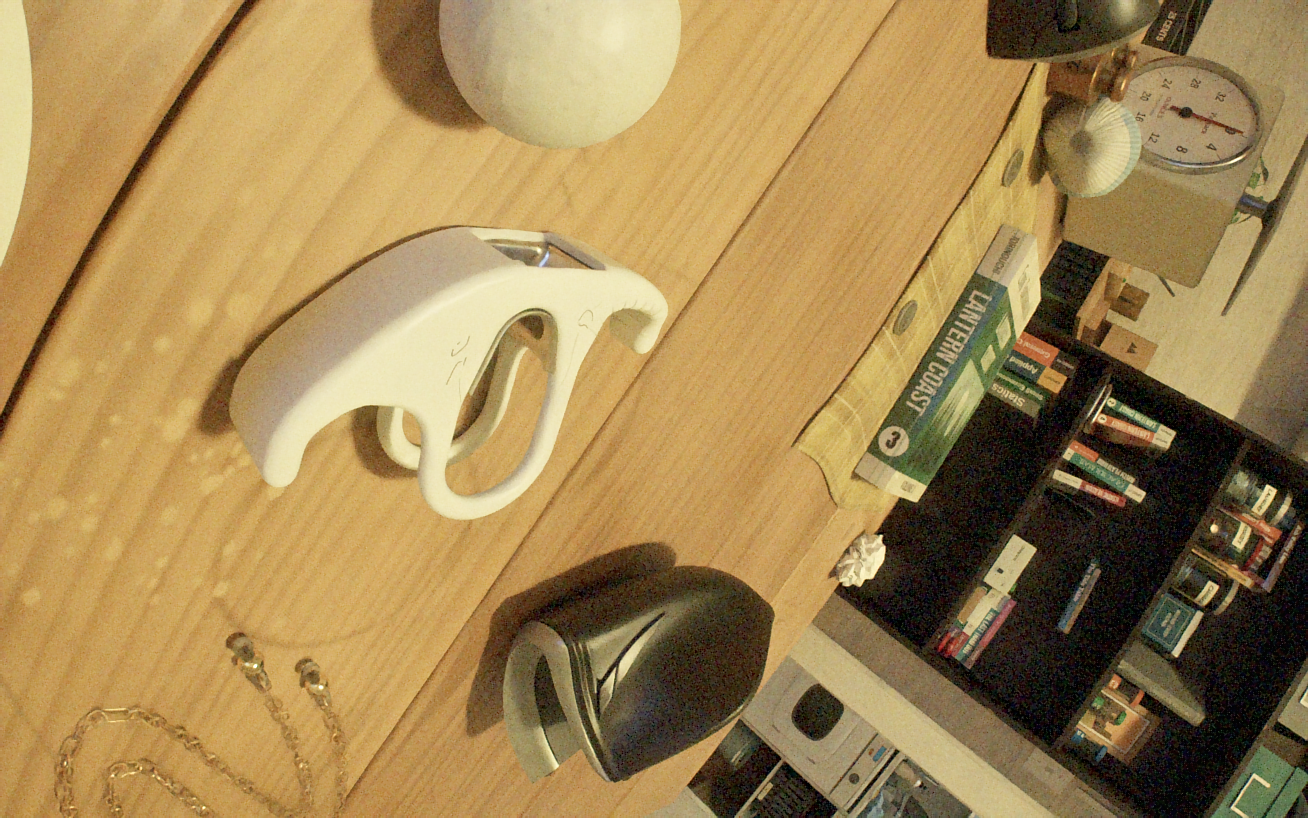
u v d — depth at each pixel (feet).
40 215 0.291
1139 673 4.119
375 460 0.528
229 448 0.432
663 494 0.893
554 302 0.464
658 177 0.598
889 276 1.077
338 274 0.431
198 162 0.338
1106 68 1.154
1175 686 4.071
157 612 0.444
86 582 0.394
